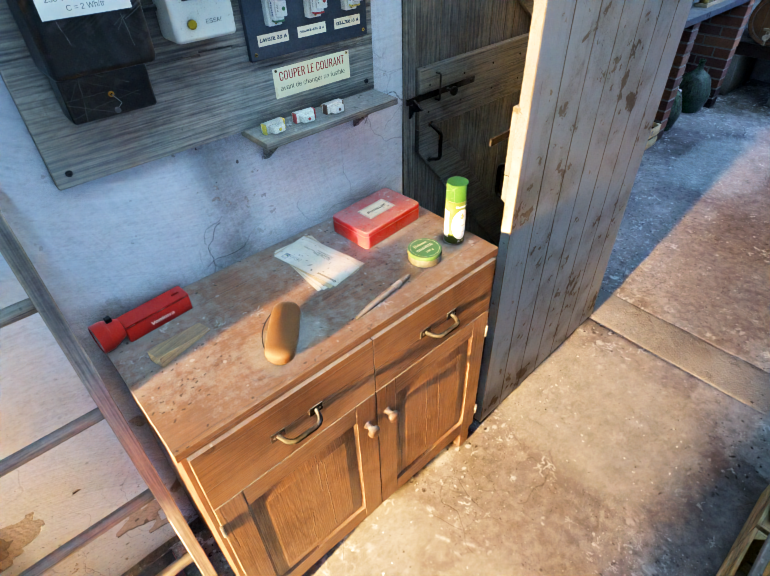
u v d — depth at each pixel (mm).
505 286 1429
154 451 1330
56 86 762
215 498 933
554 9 987
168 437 848
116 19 731
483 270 1234
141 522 1423
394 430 1310
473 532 1540
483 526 1553
